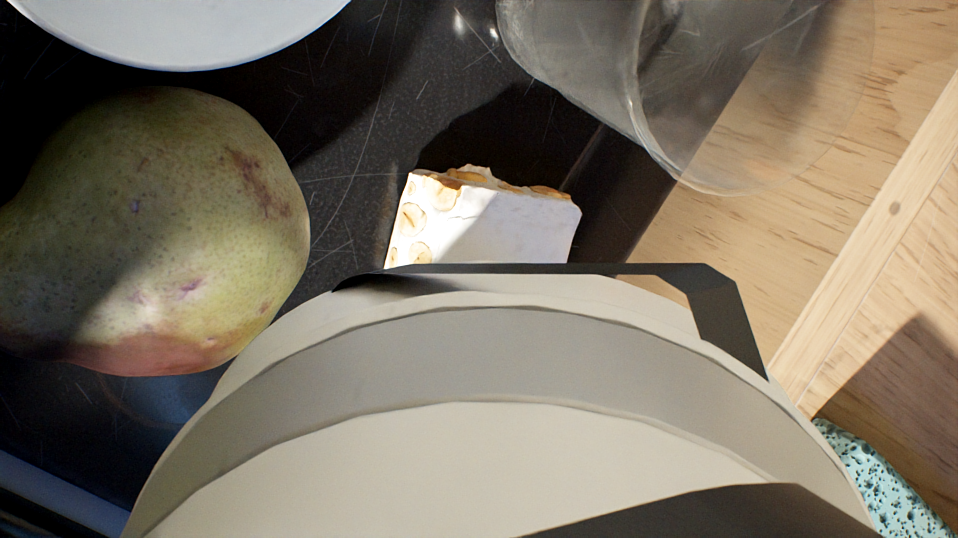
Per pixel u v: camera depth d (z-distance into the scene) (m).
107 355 0.428
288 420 0.140
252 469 0.134
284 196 0.432
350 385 0.142
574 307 0.155
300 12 0.430
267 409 0.145
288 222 0.432
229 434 0.145
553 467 0.124
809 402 0.538
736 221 0.570
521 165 0.535
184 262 0.414
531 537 0.112
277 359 0.156
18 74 0.455
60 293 0.417
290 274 0.438
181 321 0.421
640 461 0.128
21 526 0.497
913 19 0.555
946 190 0.540
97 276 0.414
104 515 0.519
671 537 0.115
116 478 0.500
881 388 0.551
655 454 0.130
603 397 0.137
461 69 0.516
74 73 0.462
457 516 0.117
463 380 0.138
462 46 0.514
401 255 0.514
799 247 0.542
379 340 0.149
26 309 0.418
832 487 0.148
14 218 0.421
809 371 0.534
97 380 0.489
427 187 0.507
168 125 0.419
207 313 0.422
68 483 0.511
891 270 0.539
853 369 0.543
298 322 0.197
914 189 0.534
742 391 0.152
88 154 0.416
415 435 0.129
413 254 0.511
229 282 0.421
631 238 0.562
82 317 0.419
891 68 0.551
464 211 0.505
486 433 0.129
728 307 0.161
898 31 0.557
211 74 0.480
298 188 0.443
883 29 0.563
